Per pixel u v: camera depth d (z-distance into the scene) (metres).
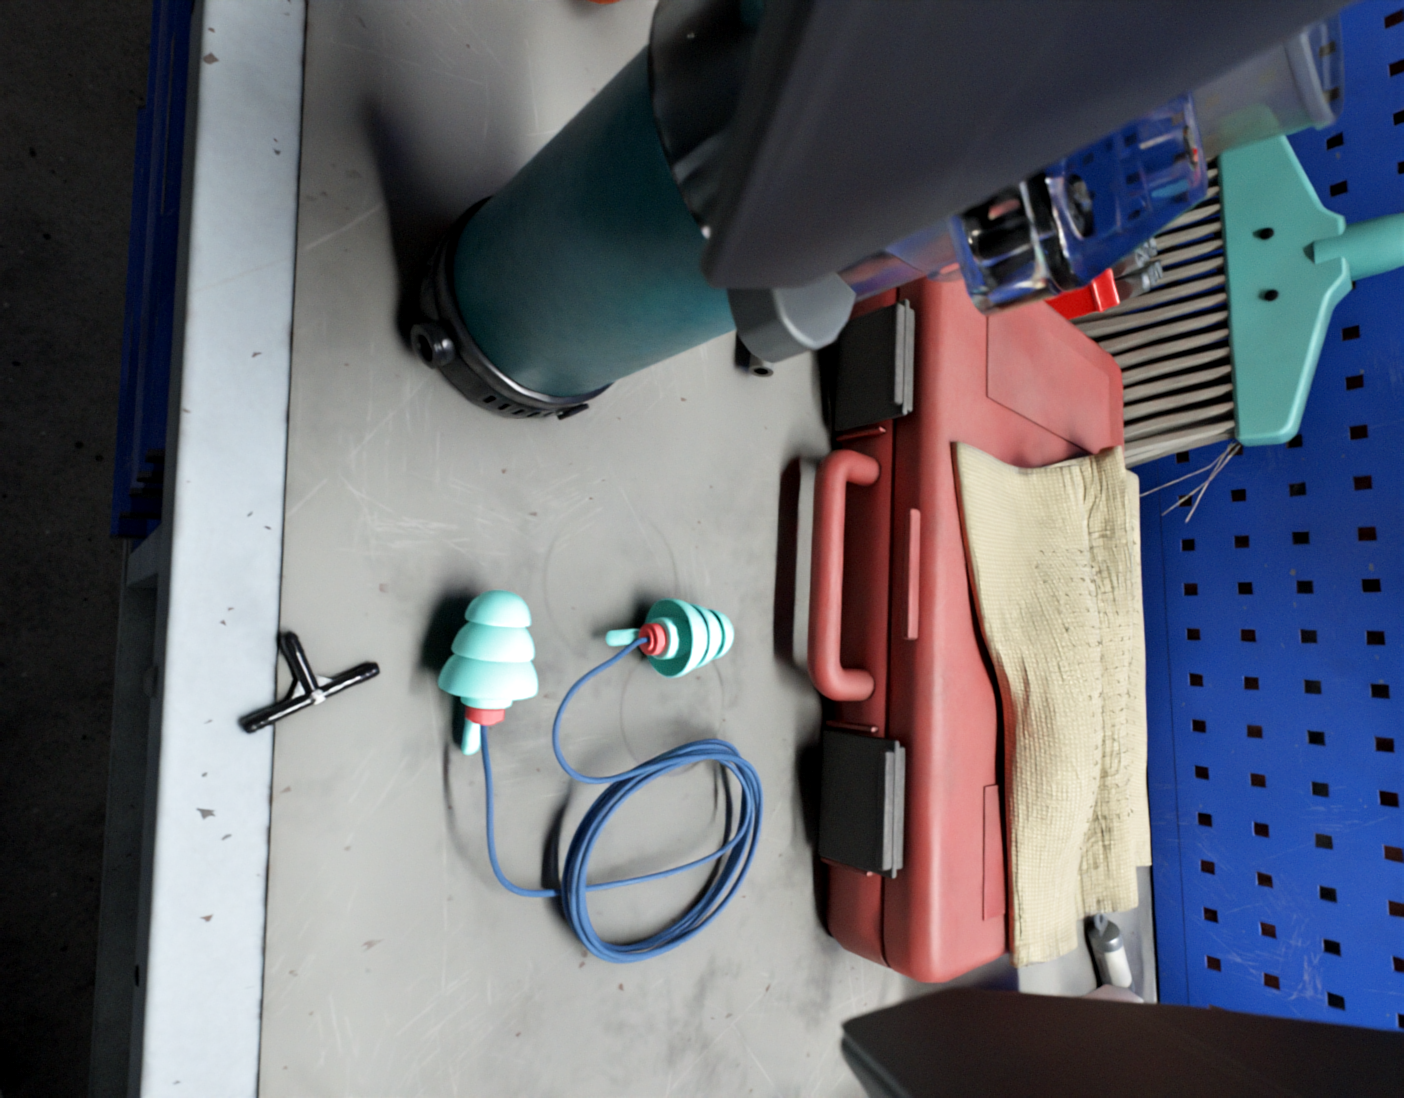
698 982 0.296
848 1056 0.059
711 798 0.307
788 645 0.345
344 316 0.223
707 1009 0.298
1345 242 0.468
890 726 0.330
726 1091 0.302
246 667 0.200
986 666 0.348
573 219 0.168
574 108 0.285
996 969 0.450
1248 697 0.580
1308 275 0.482
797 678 0.348
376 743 0.221
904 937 0.311
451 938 0.232
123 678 0.793
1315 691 0.584
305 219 0.218
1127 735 0.440
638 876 0.280
